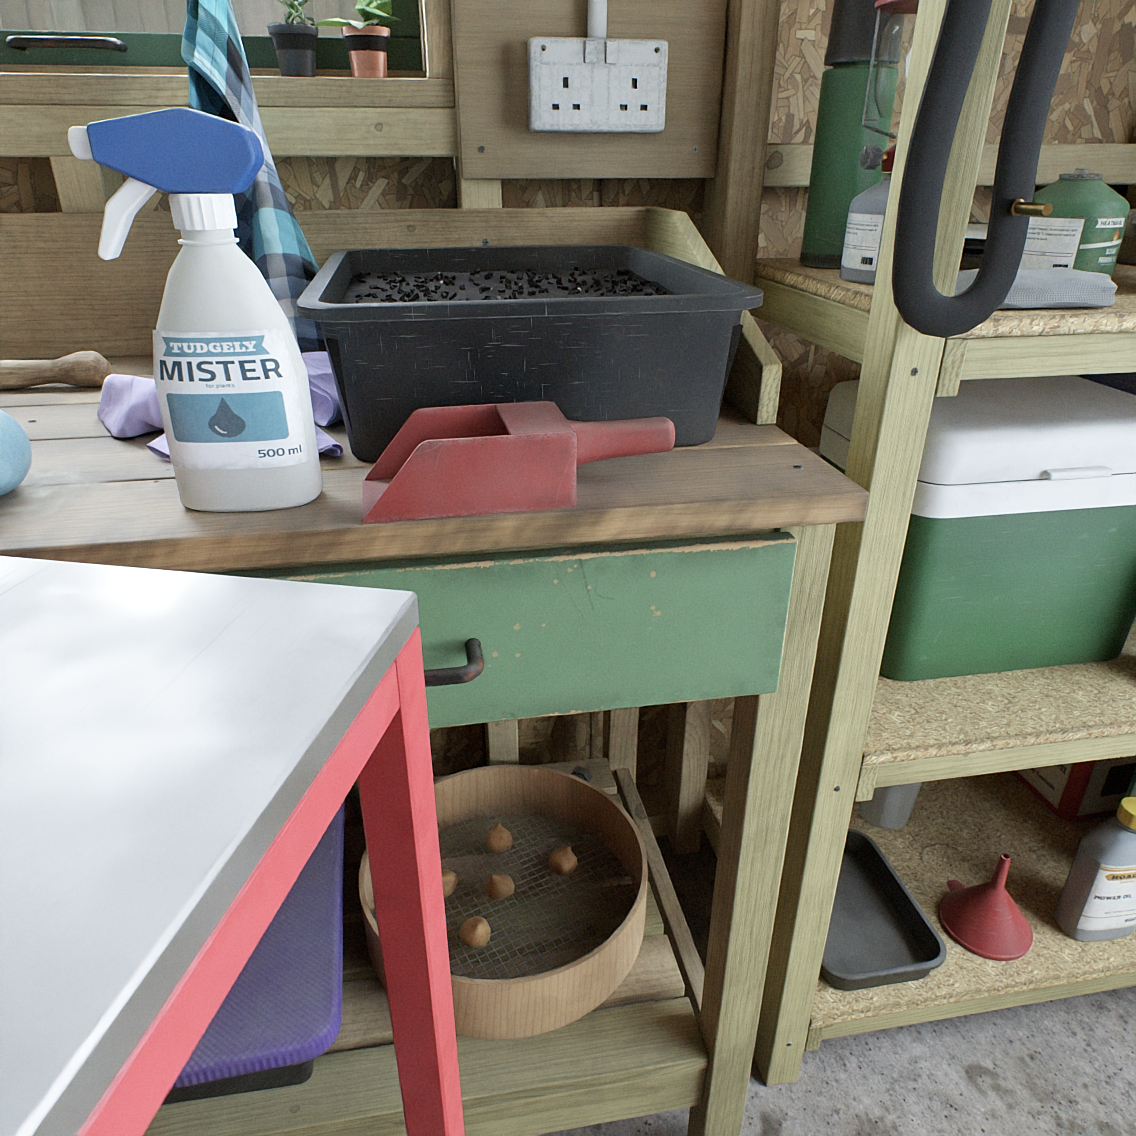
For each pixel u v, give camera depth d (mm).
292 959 867
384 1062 853
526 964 956
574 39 856
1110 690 922
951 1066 1071
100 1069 171
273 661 295
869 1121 1009
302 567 540
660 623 590
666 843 1420
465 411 564
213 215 458
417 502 508
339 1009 822
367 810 367
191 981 204
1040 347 667
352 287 787
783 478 579
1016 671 957
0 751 250
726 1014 821
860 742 816
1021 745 856
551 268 911
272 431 502
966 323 608
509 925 1005
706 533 587
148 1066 189
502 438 502
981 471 824
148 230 888
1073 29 1048
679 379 611
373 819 369
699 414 628
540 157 929
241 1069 776
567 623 577
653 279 819
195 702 272
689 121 939
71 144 443
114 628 316
